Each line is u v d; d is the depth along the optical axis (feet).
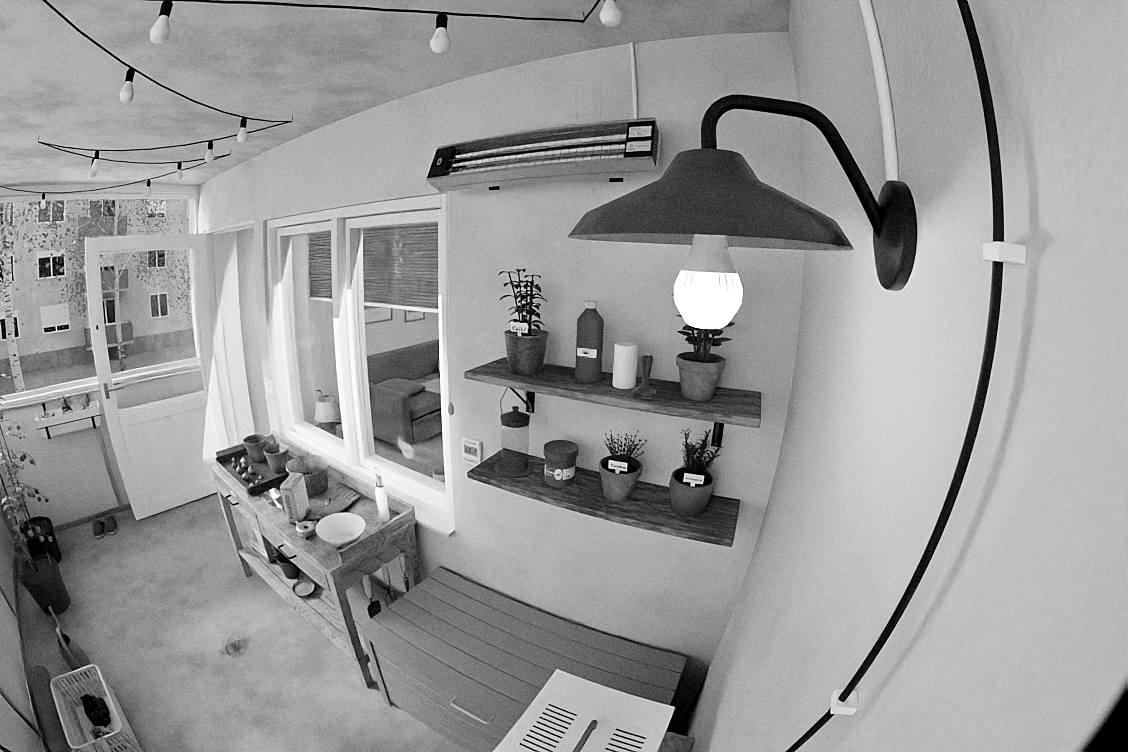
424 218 5.182
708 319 1.089
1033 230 0.272
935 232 0.609
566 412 4.217
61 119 3.058
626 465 3.397
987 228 0.397
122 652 3.560
